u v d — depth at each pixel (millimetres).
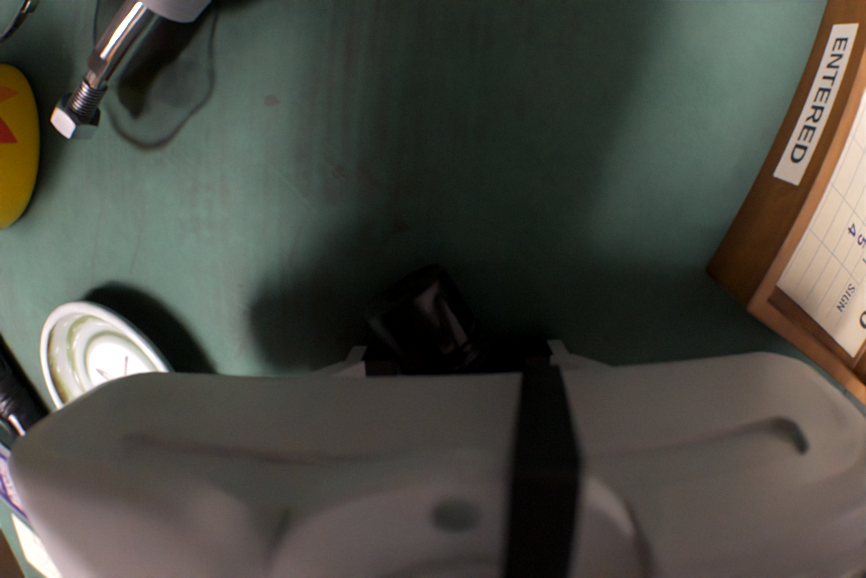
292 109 150
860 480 54
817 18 115
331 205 161
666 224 153
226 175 159
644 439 85
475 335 151
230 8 137
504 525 56
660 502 65
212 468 84
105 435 87
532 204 155
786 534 52
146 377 119
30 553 328
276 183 159
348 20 138
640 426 89
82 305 159
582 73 138
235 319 180
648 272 160
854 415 74
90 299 185
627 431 88
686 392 100
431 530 60
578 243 159
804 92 123
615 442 85
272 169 158
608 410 97
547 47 136
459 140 150
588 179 151
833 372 130
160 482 58
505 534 56
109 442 85
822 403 82
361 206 160
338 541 61
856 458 60
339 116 150
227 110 151
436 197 157
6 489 251
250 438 92
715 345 168
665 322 166
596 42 134
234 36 141
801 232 115
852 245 140
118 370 187
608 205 153
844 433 69
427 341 144
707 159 143
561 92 141
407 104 147
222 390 113
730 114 136
